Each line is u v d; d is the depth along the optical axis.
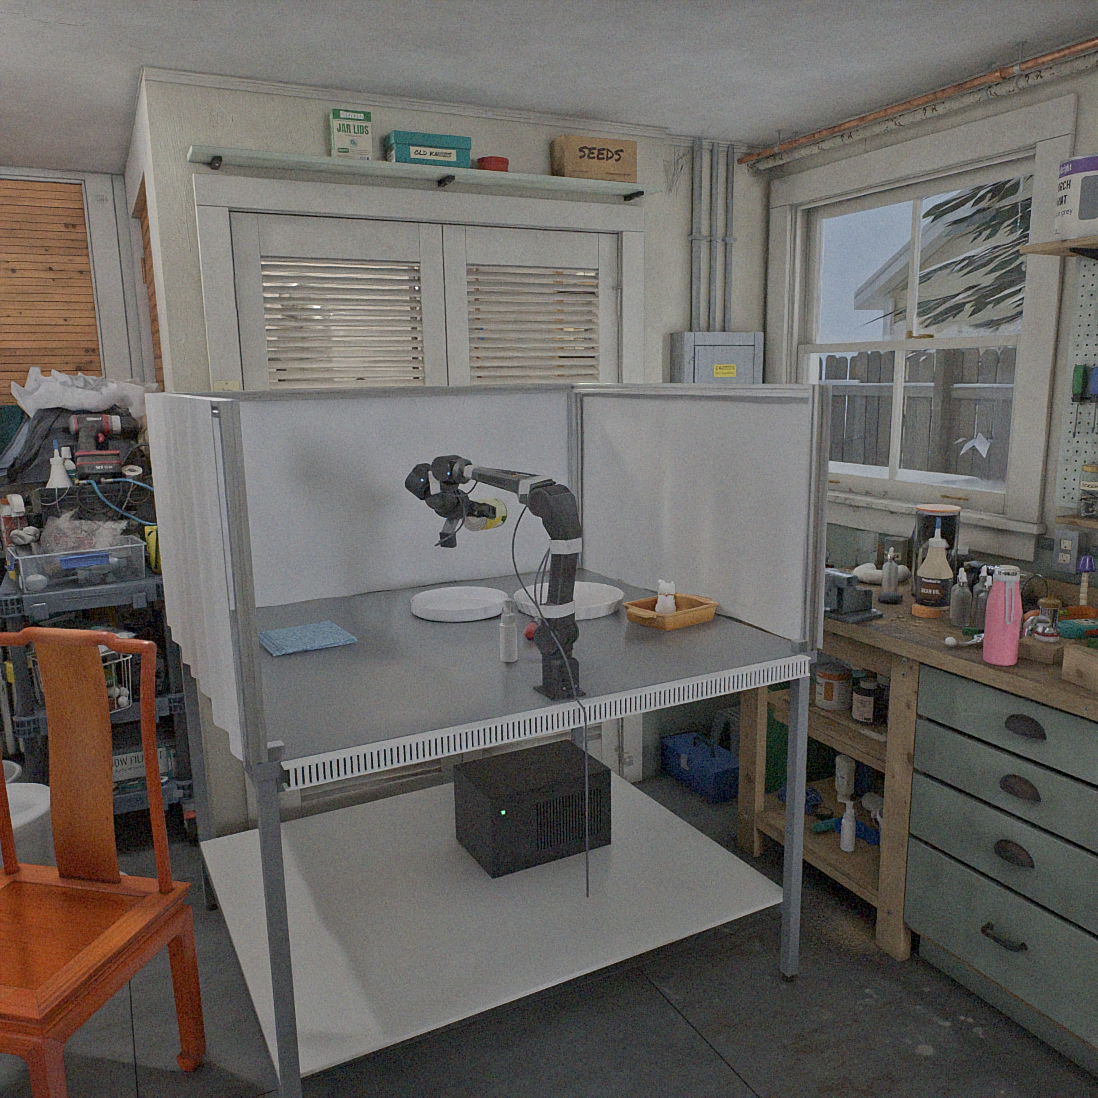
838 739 2.683
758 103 2.894
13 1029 1.673
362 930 2.265
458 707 1.881
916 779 2.353
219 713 1.786
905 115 2.801
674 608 2.528
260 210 2.660
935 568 2.529
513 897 2.397
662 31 2.267
